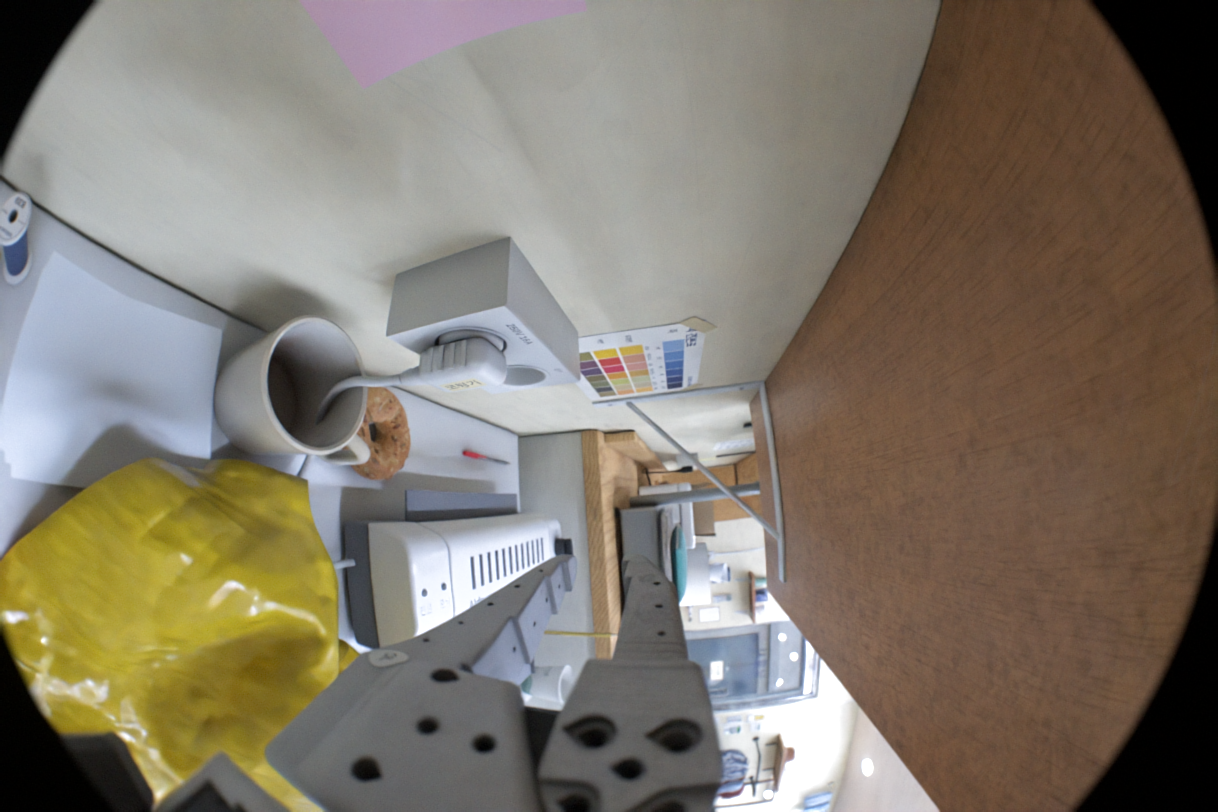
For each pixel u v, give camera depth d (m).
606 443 0.706
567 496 0.651
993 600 0.064
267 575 0.129
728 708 2.454
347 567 0.247
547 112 0.103
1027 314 0.055
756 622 2.605
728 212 0.157
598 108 0.103
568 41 0.076
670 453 1.203
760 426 0.489
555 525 0.538
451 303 0.167
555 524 0.540
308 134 0.086
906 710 0.094
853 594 0.191
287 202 0.113
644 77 0.090
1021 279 0.054
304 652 0.130
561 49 0.079
